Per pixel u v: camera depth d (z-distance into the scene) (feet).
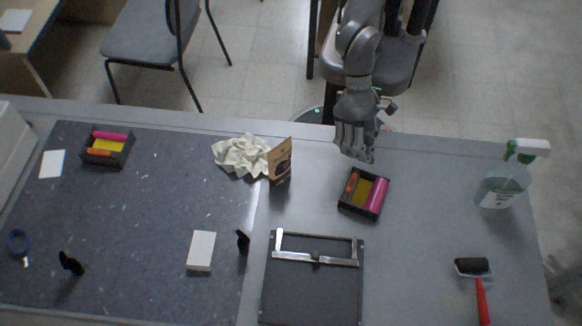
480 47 9.108
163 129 4.199
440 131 7.923
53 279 3.403
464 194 3.873
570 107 8.277
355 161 4.040
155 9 7.352
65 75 8.500
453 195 3.866
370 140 3.639
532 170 7.509
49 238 3.582
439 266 3.517
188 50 8.920
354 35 3.125
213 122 4.254
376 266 3.508
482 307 3.253
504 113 8.173
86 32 9.154
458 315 3.314
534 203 7.168
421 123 8.014
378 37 3.191
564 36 9.331
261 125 4.244
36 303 3.303
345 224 3.700
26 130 3.889
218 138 4.145
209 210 3.741
